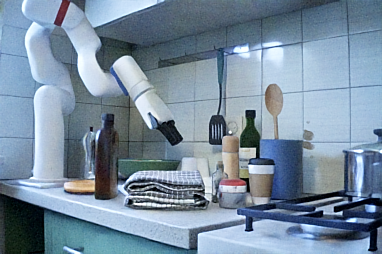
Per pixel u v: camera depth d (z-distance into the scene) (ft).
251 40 4.402
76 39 4.148
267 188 3.124
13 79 4.635
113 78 4.067
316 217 2.027
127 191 2.754
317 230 2.034
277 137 3.430
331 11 3.740
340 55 3.663
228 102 4.588
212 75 4.778
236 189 2.889
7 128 4.571
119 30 4.881
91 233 2.984
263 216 2.036
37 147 4.123
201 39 4.935
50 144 4.115
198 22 4.540
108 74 4.051
